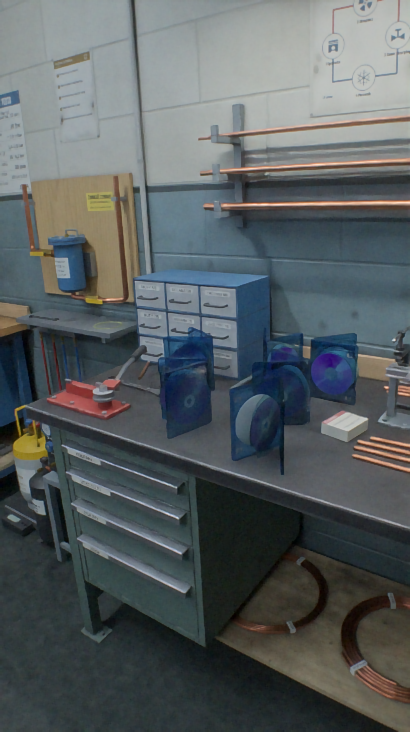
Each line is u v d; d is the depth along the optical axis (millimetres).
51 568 2135
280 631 1525
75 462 1520
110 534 1528
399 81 1308
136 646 1743
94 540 1579
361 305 1557
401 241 1433
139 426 1339
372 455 1142
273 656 1454
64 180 2107
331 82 1407
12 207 2384
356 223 1491
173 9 1615
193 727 1456
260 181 1626
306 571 1780
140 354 1647
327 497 998
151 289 1716
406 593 1653
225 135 1546
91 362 2379
